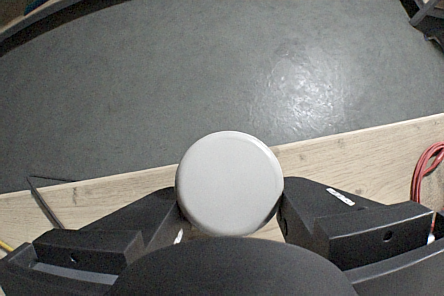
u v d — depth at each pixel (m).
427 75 1.251
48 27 1.251
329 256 0.053
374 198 0.260
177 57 1.207
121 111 1.150
